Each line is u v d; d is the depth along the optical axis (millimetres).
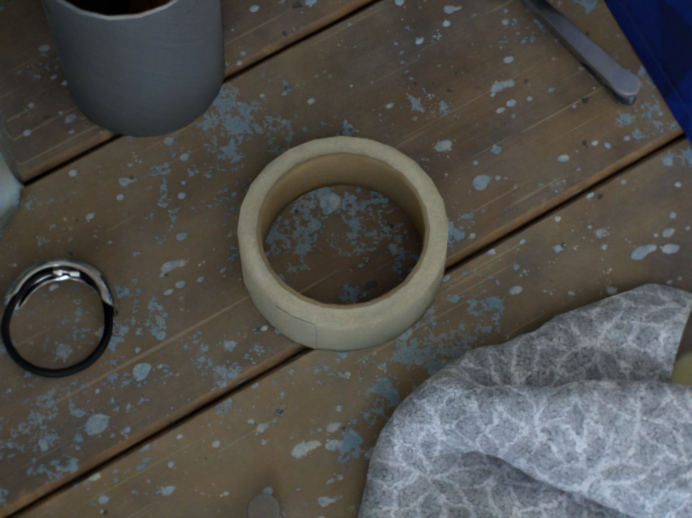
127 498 803
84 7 890
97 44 802
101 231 859
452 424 784
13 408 821
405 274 849
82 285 847
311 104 888
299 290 846
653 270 850
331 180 863
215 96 888
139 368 829
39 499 809
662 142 882
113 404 822
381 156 842
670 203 865
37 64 898
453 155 876
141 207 864
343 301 844
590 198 866
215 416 820
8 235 858
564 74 895
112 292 830
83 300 844
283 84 893
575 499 795
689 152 877
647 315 821
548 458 776
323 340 823
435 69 896
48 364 830
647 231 859
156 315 841
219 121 884
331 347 829
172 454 812
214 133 881
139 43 800
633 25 904
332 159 844
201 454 812
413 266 851
